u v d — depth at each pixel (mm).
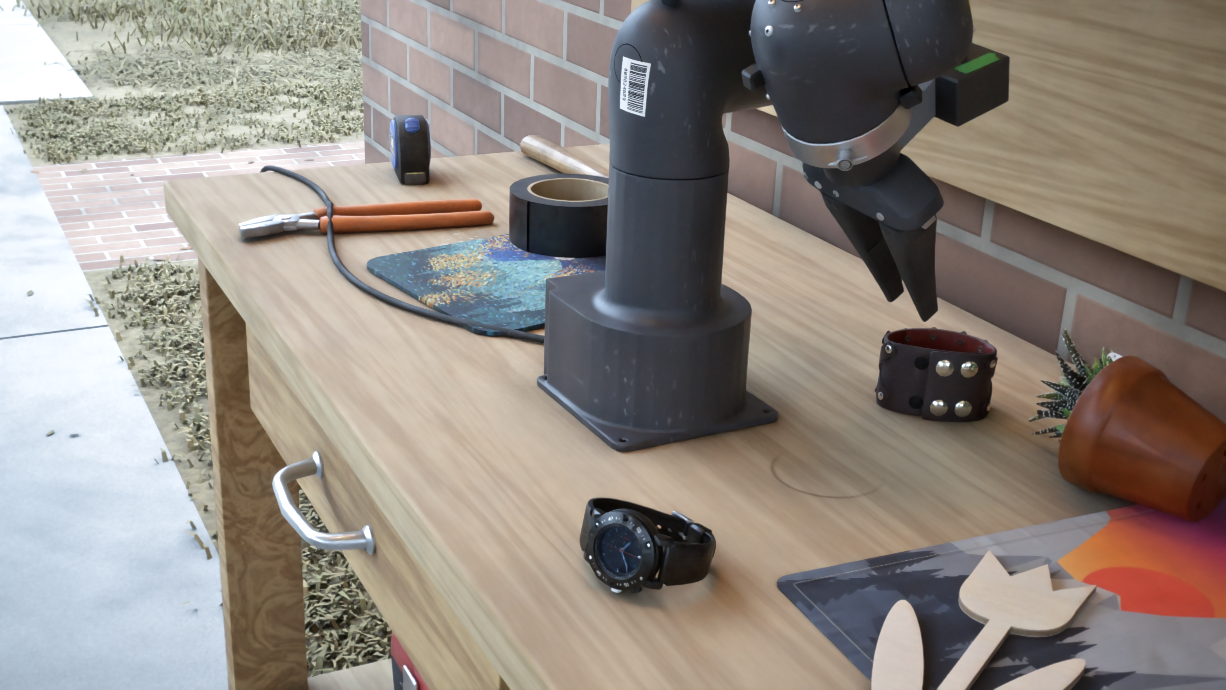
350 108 5778
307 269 1268
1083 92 1076
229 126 5417
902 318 1207
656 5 907
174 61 6620
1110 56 1048
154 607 2326
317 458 1108
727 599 782
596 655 728
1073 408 881
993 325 1199
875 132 844
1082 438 877
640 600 778
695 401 962
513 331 1129
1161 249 1029
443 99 2370
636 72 905
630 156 929
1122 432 864
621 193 944
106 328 3455
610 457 940
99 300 3579
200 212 1417
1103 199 1073
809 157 866
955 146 1214
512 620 755
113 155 4961
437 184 1544
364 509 1015
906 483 920
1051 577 814
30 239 4068
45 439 2883
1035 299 1183
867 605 779
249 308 1215
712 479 916
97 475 2747
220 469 1601
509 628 749
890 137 852
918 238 906
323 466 1106
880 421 1009
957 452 966
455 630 865
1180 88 995
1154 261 1037
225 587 1665
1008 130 1154
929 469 941
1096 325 1126
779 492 902
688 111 907
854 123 836
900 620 757
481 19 2177
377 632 2283
